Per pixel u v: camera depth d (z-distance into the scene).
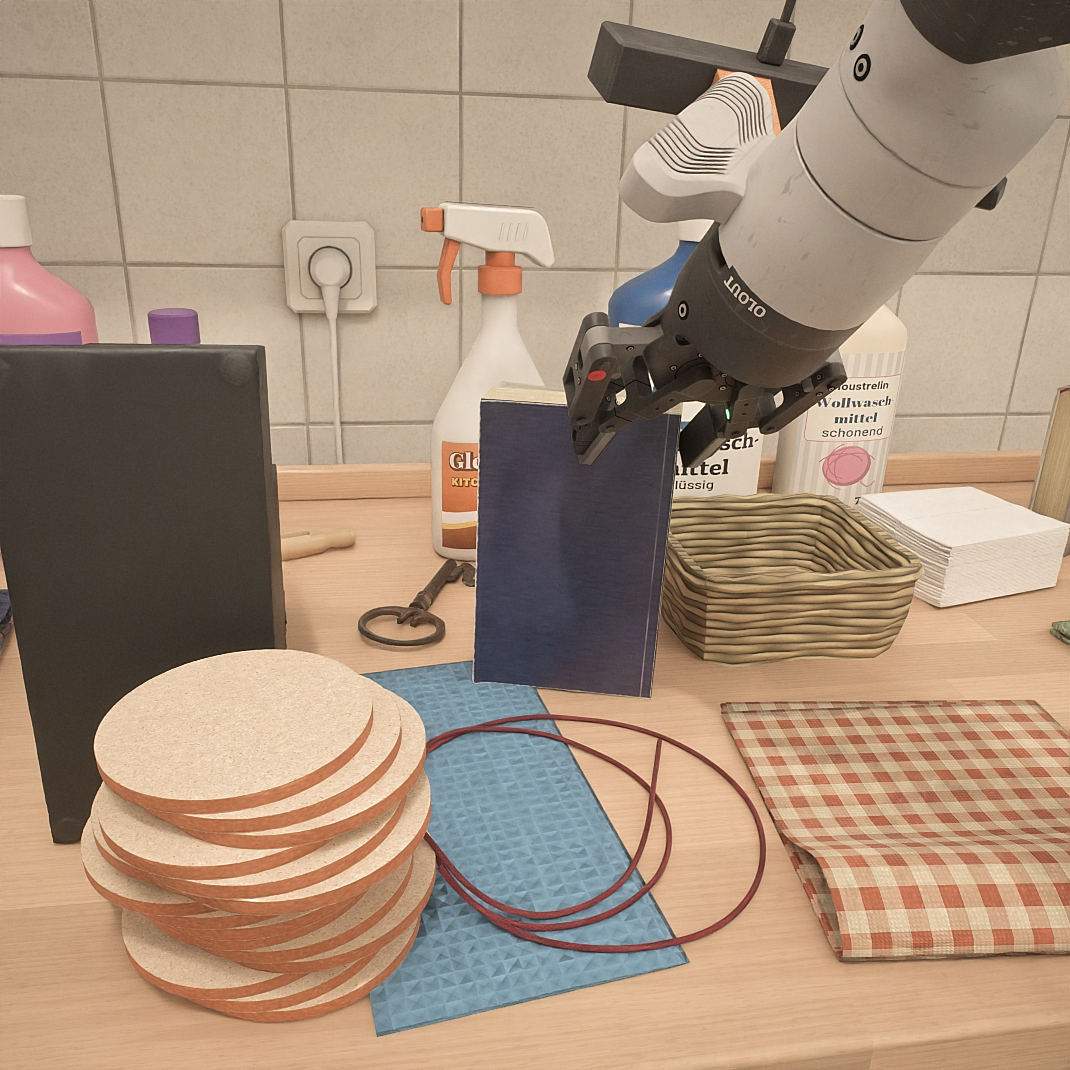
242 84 0.810
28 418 0.372
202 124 0.817
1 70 0.779
